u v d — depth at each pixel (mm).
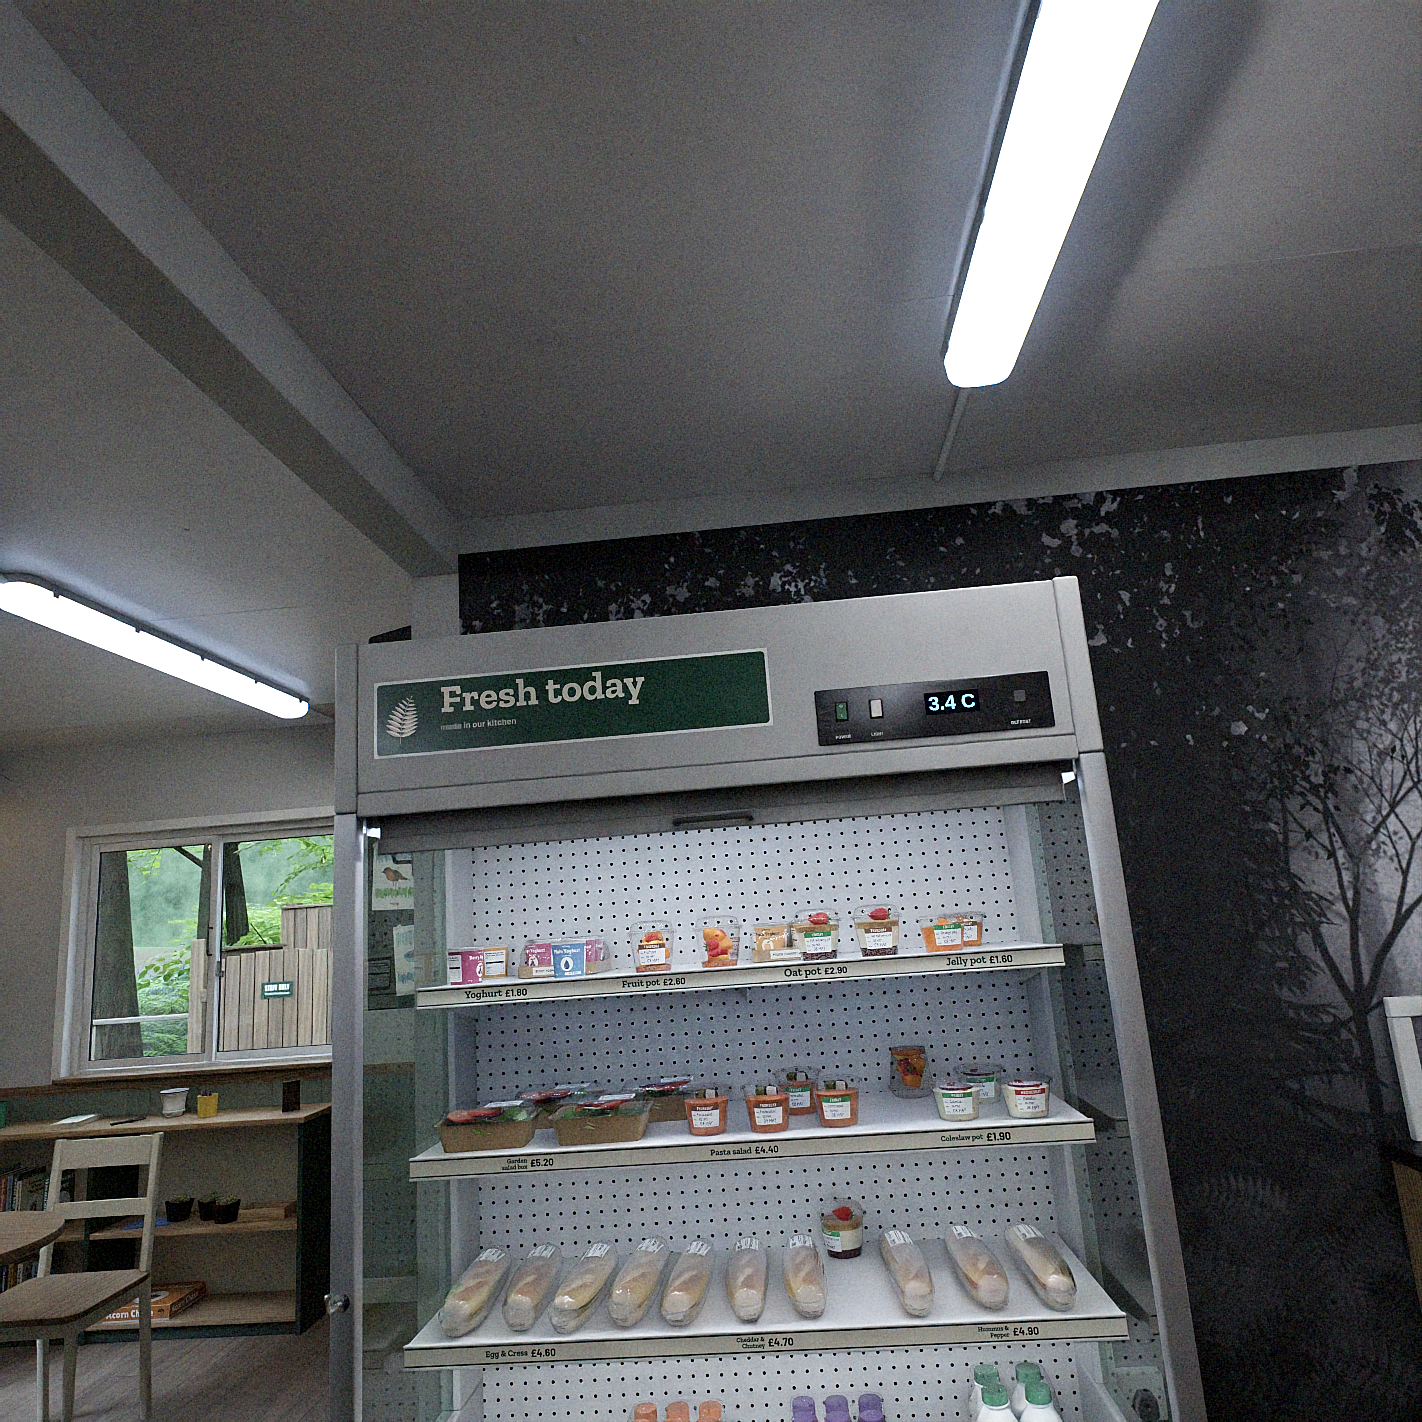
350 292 1571
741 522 2389
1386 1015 2054
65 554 2484
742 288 1632
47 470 2060
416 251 1488
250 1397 3246
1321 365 2011
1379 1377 1930
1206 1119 2047
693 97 1247
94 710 4014
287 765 4520
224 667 3472
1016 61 1225
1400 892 2104
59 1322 2830
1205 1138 2040
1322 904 2112
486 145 1299
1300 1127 2030
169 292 1332
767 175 1387
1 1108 4139
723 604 2355
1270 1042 2066
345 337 1685
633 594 2378
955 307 1708
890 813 1554
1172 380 2027
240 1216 3901
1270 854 2141
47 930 4456
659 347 1781
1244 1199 2012
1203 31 1205
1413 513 2264
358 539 2523
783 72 1220
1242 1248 1994
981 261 1518
